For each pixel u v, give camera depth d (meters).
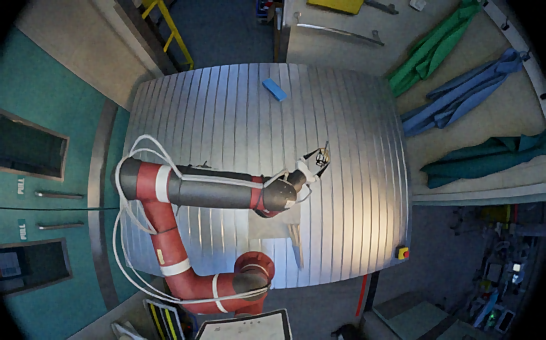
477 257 1.294
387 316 1.050
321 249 0.761
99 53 0.498
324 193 0.793
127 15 0.473
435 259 1.372
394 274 1.372
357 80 0.895
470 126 0.434
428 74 0.646
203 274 0.728
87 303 0.358
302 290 1.371
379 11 0.535
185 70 1.701
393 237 0.762
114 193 0.837
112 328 0.434
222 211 0.789
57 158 0.693
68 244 0.385
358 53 0.954
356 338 0.982
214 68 0.893
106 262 0.646
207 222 0.769
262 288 0.427
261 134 0.832
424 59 0.625
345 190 0.796
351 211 0.781
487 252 1.273
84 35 0.317
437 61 0.517
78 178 0.526
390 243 0.753
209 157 0.813
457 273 1.292
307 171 0.600
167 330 0.860
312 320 1.309
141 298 0.875
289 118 0.846
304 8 0.654
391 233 0.762
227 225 0.768
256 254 0.740
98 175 0.691
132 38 0.674
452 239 1.404
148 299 0.916
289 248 0.755
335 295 1.356
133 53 0.814
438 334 0.420
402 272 1.371
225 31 1.807
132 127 0.843
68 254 0.365
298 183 0.551
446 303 1.199
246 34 1.792
